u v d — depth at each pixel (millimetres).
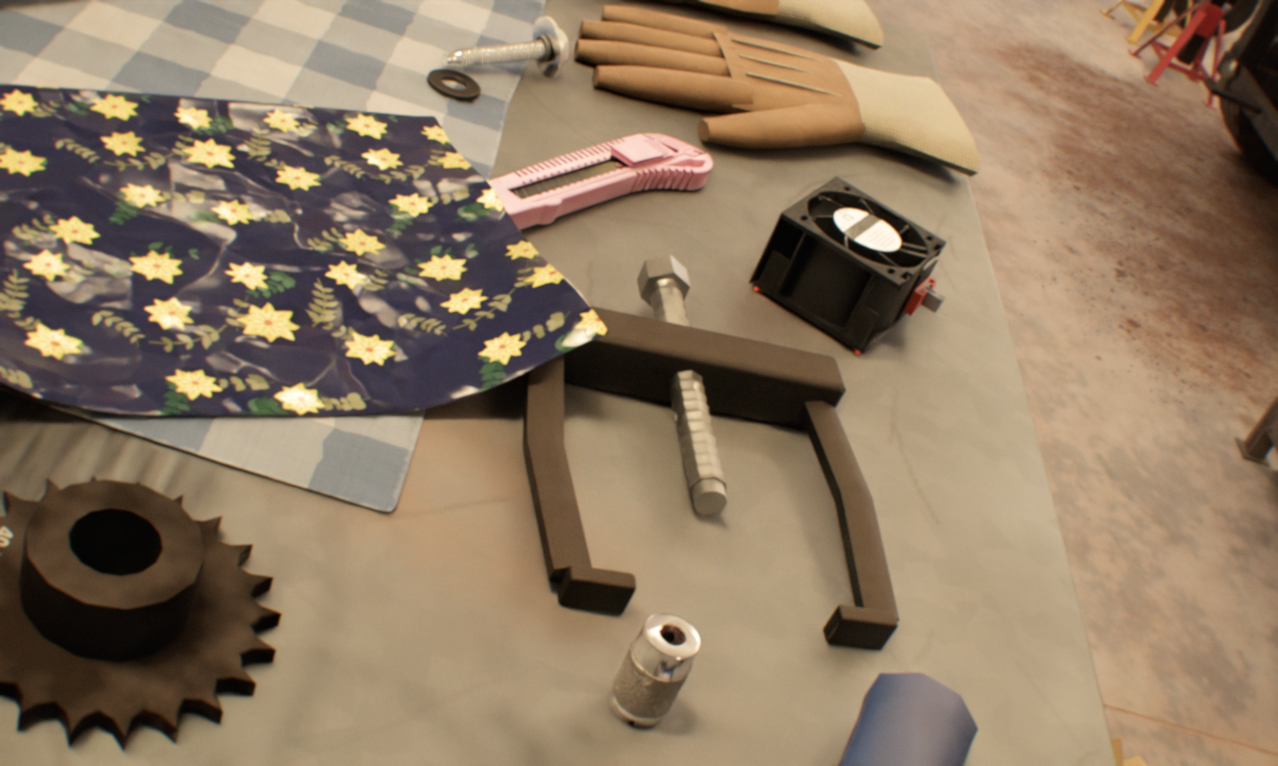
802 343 642
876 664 492
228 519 445
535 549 481
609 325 552
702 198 719
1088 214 3245
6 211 523
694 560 504
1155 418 2585
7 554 395
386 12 766
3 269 496
